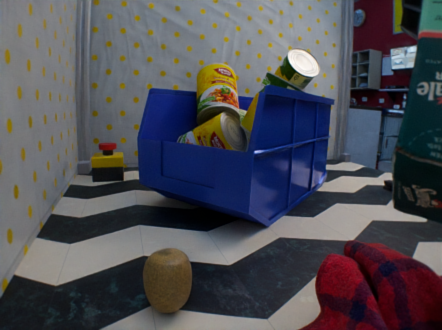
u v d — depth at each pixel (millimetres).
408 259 184
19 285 224
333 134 946
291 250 324
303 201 504
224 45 762
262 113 336
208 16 731
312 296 238
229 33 760
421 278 173
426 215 148
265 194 374
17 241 260
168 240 341
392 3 3423
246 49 785
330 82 903
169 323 202
